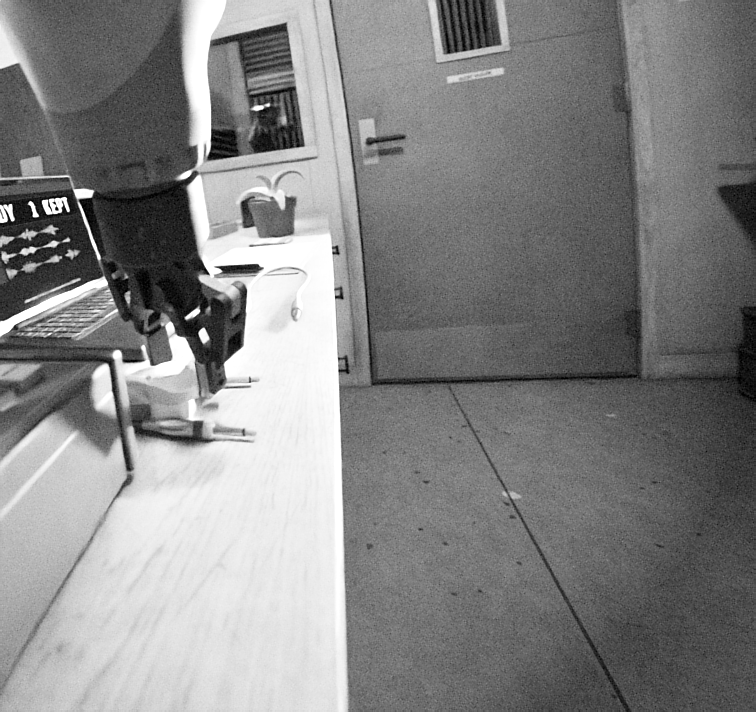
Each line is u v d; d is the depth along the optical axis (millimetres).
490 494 1089
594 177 1446
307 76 1776
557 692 631
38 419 190
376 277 1769
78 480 205
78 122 247
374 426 1517
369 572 935
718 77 1277
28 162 1014
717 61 1273
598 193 1447
